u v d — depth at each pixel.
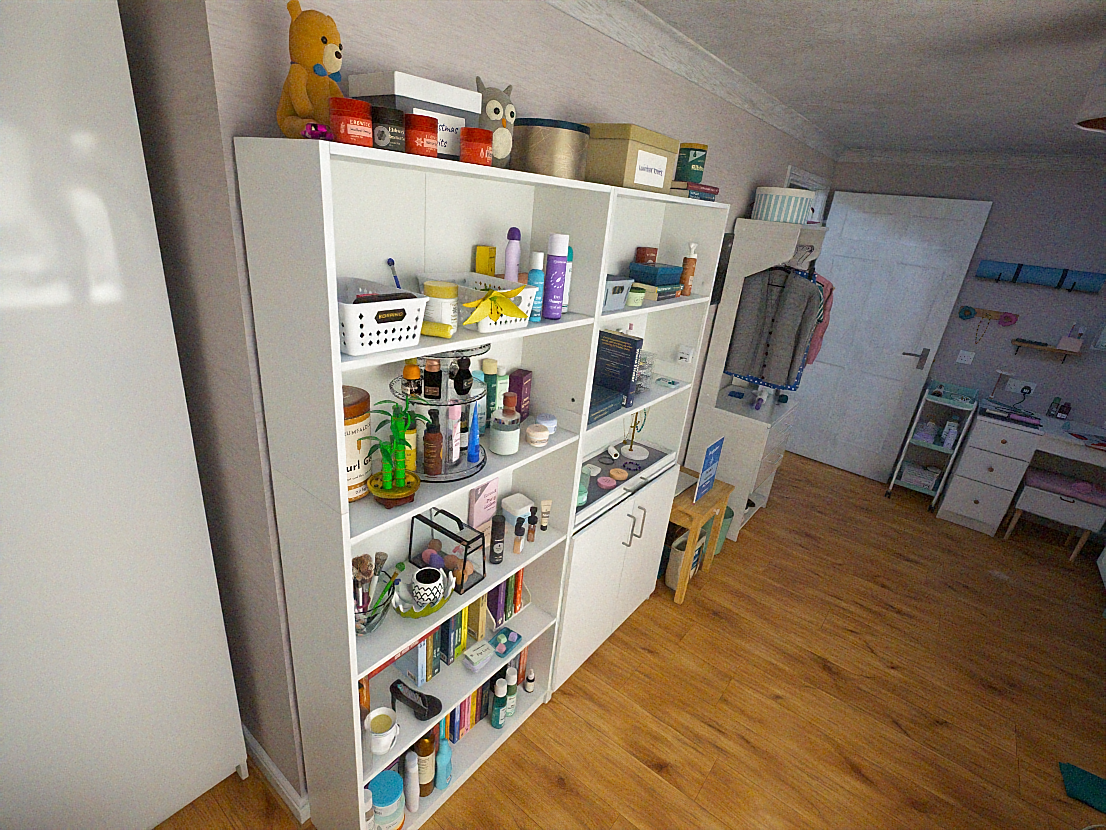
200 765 1.514
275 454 1.113
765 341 2.858
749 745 1.956
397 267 1.225
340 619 1.115
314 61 0.847
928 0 1.319
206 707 1.473
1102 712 2.255
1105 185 3.161
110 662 1.241
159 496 1.215
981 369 3.723
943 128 2.803
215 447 1.288
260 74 0.927
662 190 1.601
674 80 1.937
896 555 3.213
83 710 1.227
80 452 1.074
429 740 1.540
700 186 1.841
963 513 3.569
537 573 1.881
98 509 1.129
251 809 1.603
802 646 2.443
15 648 1.089
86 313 1.016
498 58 1.306
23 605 1.077
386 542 1.464
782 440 3.267
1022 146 3.071
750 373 2.950
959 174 3.545
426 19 1.132
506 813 1.661
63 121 0.914
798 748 1.964
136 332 1.086
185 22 0.891
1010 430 3.312
